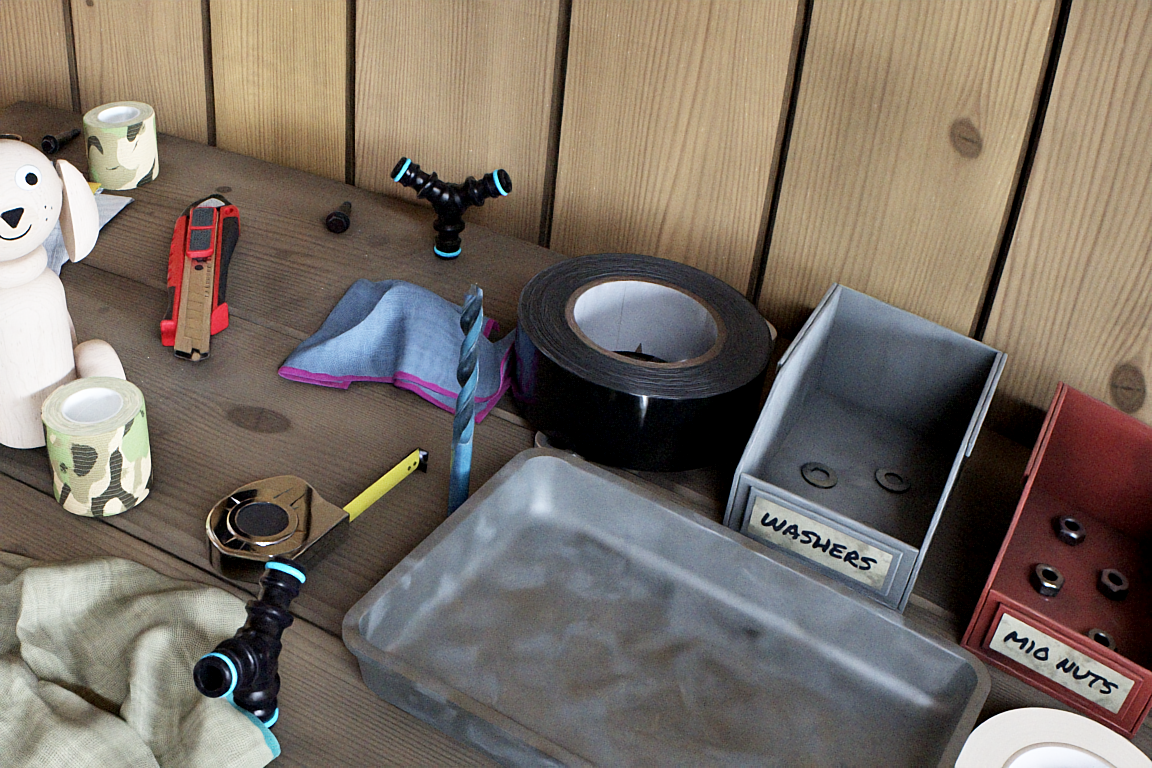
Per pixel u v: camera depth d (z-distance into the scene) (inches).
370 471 26.85
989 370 25.91
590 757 21.98
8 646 23.44
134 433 24.88
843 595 22.78
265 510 24.81
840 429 27.95
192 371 29.14
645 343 28.79
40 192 22.38
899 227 26.97
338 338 28.69
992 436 28.39
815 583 22.99
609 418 25.72
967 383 26.46
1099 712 22.65
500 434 27.69
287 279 31.70
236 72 34.87
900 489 26.56
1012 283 26.09
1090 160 22.92
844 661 23.35
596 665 23.29
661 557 24.78
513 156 31.87
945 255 26.71
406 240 33.01
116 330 30.28
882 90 24.92
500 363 28.93
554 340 26.09
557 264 27.88
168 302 29.78
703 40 26.63
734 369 25.68
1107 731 21.40
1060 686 22.80
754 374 25.58
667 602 24.31
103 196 34.43
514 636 23.71
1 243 22.64
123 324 30.45
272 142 35.98
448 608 24.13
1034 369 27.11
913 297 27.94
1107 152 22.54
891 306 26.37
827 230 28.17
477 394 28.33
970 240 26.06
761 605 23.98
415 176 30.61
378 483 25.80
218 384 28.80
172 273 30.51
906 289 27.92
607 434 26.04
